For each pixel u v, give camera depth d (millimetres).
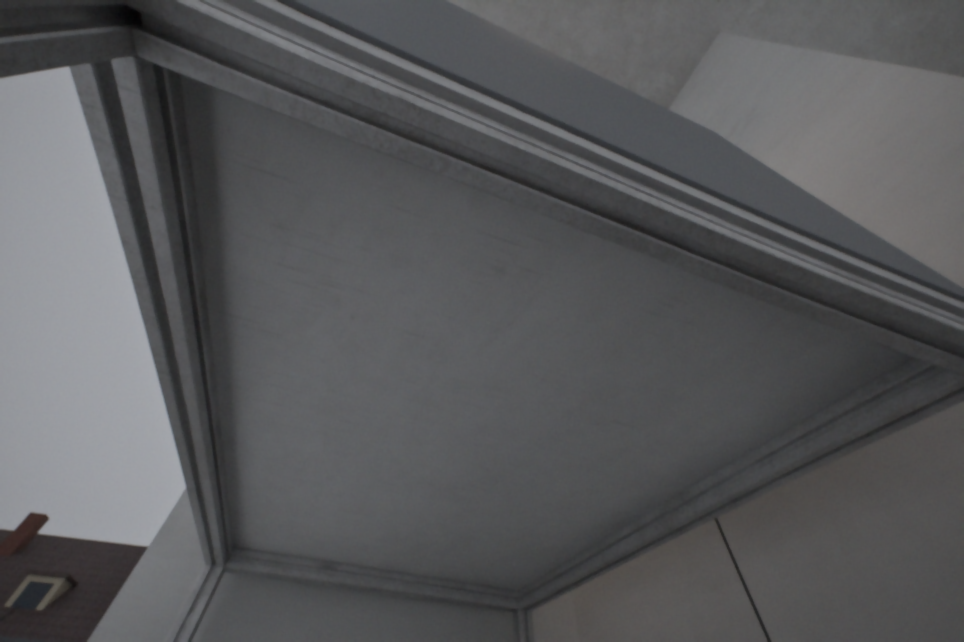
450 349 523
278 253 431
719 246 355
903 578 678
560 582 1048
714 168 515
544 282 445
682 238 362
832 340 488
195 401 543
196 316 475
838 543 768
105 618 979
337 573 1112
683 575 1046
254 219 405
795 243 402
